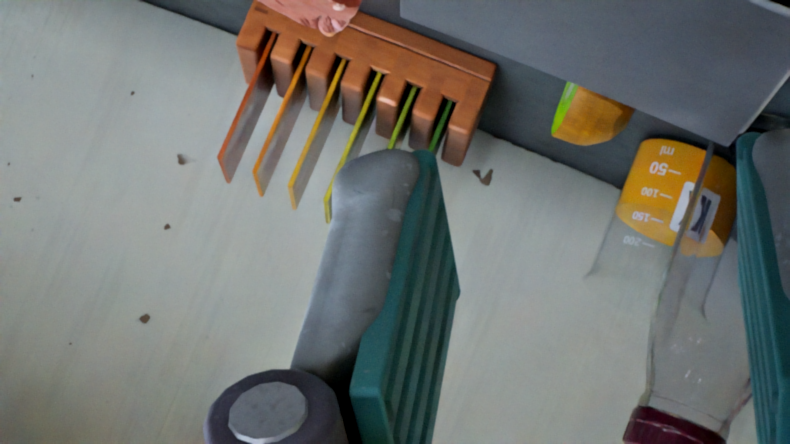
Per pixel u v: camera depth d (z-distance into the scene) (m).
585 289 0.866
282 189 0.891
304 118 0.895
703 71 0.521
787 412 0.132
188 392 0.881
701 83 0.533
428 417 0.165
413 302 0.156
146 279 0.892
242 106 0.773
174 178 0.898
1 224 0.904
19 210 0.904
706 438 0.632
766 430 0.142
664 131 0.740
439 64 0.758
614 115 0.640
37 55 0.916
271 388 0.145
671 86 0.551
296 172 0.766
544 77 0.744
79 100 0.910
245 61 0.794
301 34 0.766
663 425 0.637
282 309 0.882
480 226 0.877
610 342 0.861
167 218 0.895
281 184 0.891
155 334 0.887
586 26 0.531
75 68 0.912
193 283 0.889
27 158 0.908
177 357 0.884
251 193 0.892
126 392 0.884
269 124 0.896
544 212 0.874
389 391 0.145
